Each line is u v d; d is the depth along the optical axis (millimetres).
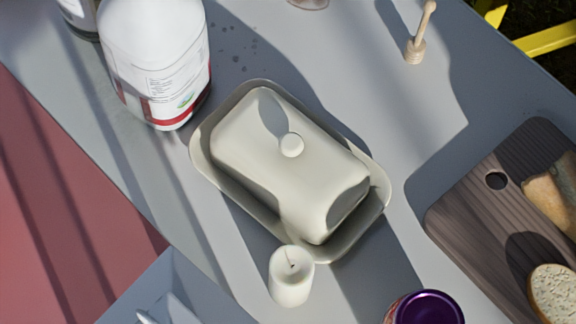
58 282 977
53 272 980
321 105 1051
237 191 1005
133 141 1032
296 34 1079
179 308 734
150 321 676
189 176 1020
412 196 1019
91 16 1009
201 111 1045
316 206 950
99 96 1048
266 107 982
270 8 1088
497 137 1044
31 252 986
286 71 1063
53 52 1064
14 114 1035
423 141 1040
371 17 1088
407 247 1001
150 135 1035
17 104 1039
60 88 1050
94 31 1037
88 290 975
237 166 976
